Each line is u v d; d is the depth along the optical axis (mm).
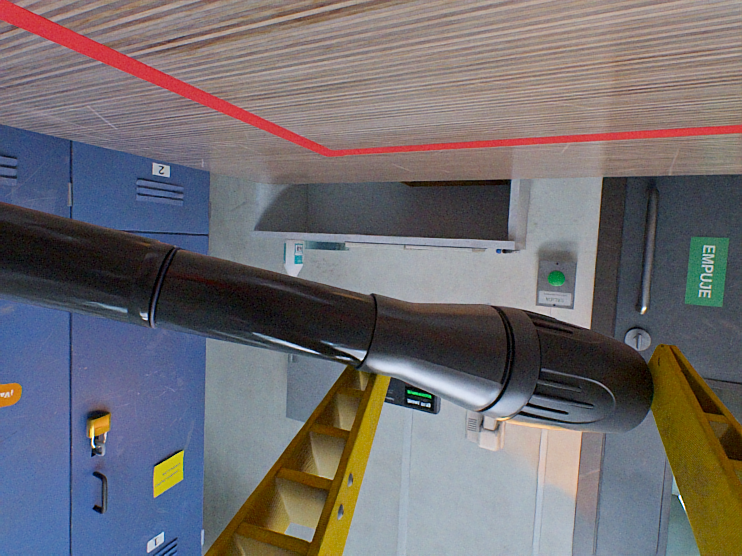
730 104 332
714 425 91
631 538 1014
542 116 384
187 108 411
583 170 628
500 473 1065
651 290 977
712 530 82
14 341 648
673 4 204
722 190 911
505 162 597
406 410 1163
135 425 846
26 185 647
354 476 92
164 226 875
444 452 1131
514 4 210
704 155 500
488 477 1079
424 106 372
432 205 1092
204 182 962
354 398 101
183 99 384
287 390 1257
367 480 1244
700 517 86
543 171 651
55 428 710
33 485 686
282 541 73
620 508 1023
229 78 327
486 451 1079
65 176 697
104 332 775
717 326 924
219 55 286
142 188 821
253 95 364
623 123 393
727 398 2546
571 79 299
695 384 101
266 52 278
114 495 816
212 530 1558
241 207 1434
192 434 983
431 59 277
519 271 1026
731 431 90
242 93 361
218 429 1524
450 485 1127
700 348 939
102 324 771
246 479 1469
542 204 996
